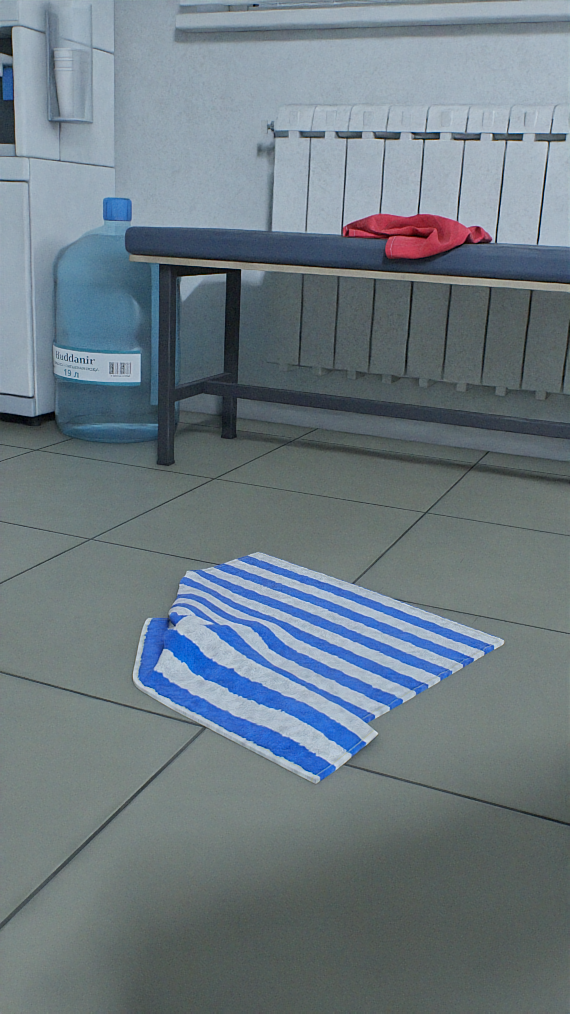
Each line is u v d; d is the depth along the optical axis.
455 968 0.627
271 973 0.616
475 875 0.718
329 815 0.782
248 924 0.658
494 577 1.333
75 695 0.956
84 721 0.908
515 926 0.668
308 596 1.223
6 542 1.380
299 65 2.047
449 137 1.856
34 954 0.622
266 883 0.699
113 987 0.599
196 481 1.741
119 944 0.634
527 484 1.828
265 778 0.830
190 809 0.781
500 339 1.909
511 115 1.808
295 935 0.649
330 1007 0.591
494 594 1.271
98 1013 0.579
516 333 1.893
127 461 1.857
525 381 1.909
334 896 0.689
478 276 1.498
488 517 1.608
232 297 1.996
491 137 1.827
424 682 1.008
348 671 1.025
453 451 2.067
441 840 0.757
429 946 0.645
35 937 0.637
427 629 1.141
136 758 0.851
